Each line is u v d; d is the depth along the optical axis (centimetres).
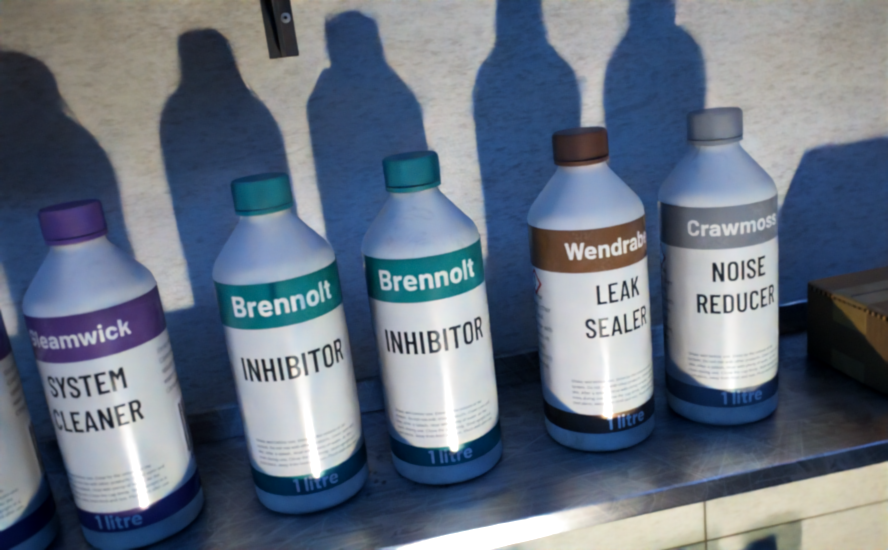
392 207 56.4
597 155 57.4
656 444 61.5
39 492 57.3
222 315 55.7
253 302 53.5
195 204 67.7
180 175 66.9
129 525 55.6
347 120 68.2
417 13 67.0
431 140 69.8
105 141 65.2
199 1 63.8
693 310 61.1
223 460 67.6
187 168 66.8
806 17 73.1
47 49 62.8
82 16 62.6
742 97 73.9
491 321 75.0
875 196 78.9
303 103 67.2
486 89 69.6
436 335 56.0
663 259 62.8
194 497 58.8
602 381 59.4
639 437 61.4
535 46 69.4
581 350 59.0
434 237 54.8
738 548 85.9
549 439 64.3
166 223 67.6
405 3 66.6
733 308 59.8
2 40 62.1
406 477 60.7
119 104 64.7
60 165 65.0
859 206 78.8
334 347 56.4
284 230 54.6
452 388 57.3
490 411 59.8
